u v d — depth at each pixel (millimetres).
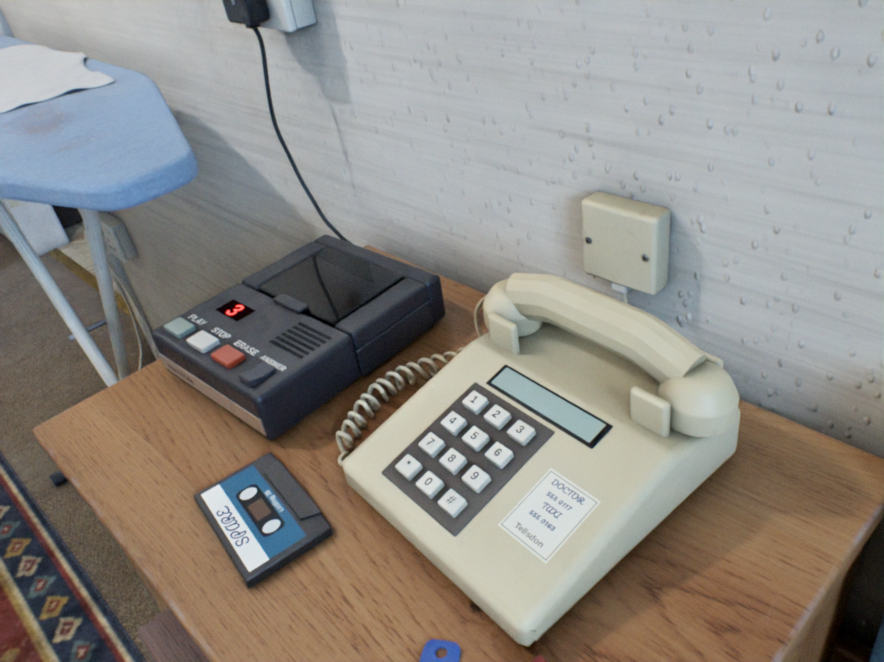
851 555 443
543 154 606
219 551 510
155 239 1507
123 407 661
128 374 1467
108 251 1696
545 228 648
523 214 660
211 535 523
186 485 568
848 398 512
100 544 1475
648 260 551
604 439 468
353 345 620
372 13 676
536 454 476
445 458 490
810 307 498
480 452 490
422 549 468
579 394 501
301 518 509
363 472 512
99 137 793
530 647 419
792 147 453
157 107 858
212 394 623
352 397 625
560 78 556
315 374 594
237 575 491
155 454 603
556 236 643
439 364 645
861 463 492
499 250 710
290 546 492
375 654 430
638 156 539
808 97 432
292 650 440
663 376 461
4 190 739
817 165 448
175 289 1582
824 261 475
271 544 496
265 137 945
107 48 1183
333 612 457
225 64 927
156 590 496
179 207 1309
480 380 537
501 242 702
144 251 1608
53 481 1617
